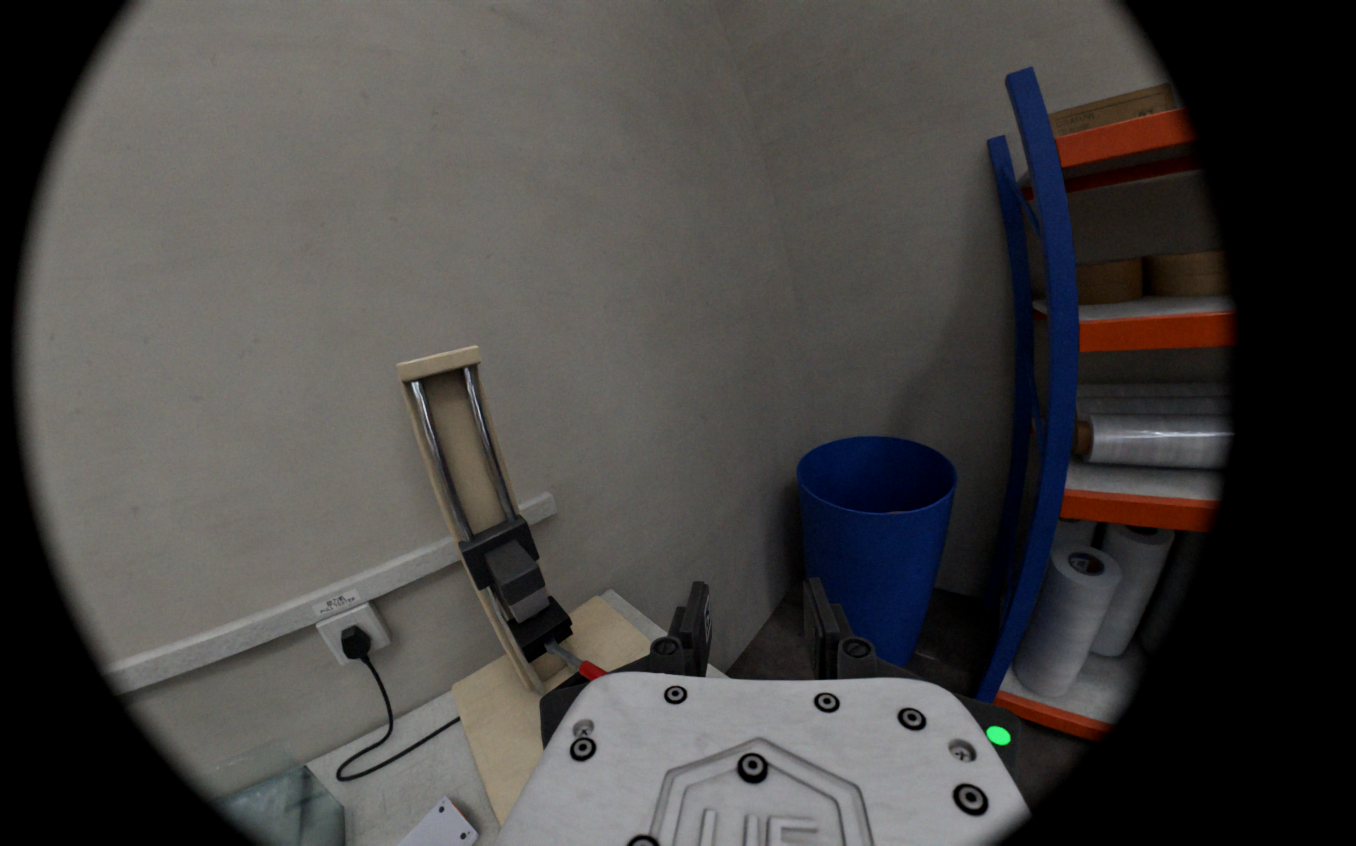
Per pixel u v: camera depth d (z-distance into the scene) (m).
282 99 0.335
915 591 0.705
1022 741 0.402
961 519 0.932
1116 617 0.399
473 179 0.541
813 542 0.908
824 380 1.313
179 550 0.246
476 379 0.362
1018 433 0.732
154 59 0.205
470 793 0.271
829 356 1.275
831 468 1.154
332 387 0.401
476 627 0.499
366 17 0.396
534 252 0.617
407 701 0.401
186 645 0.214
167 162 0.245
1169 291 0.323
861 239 1.069
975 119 0.675
